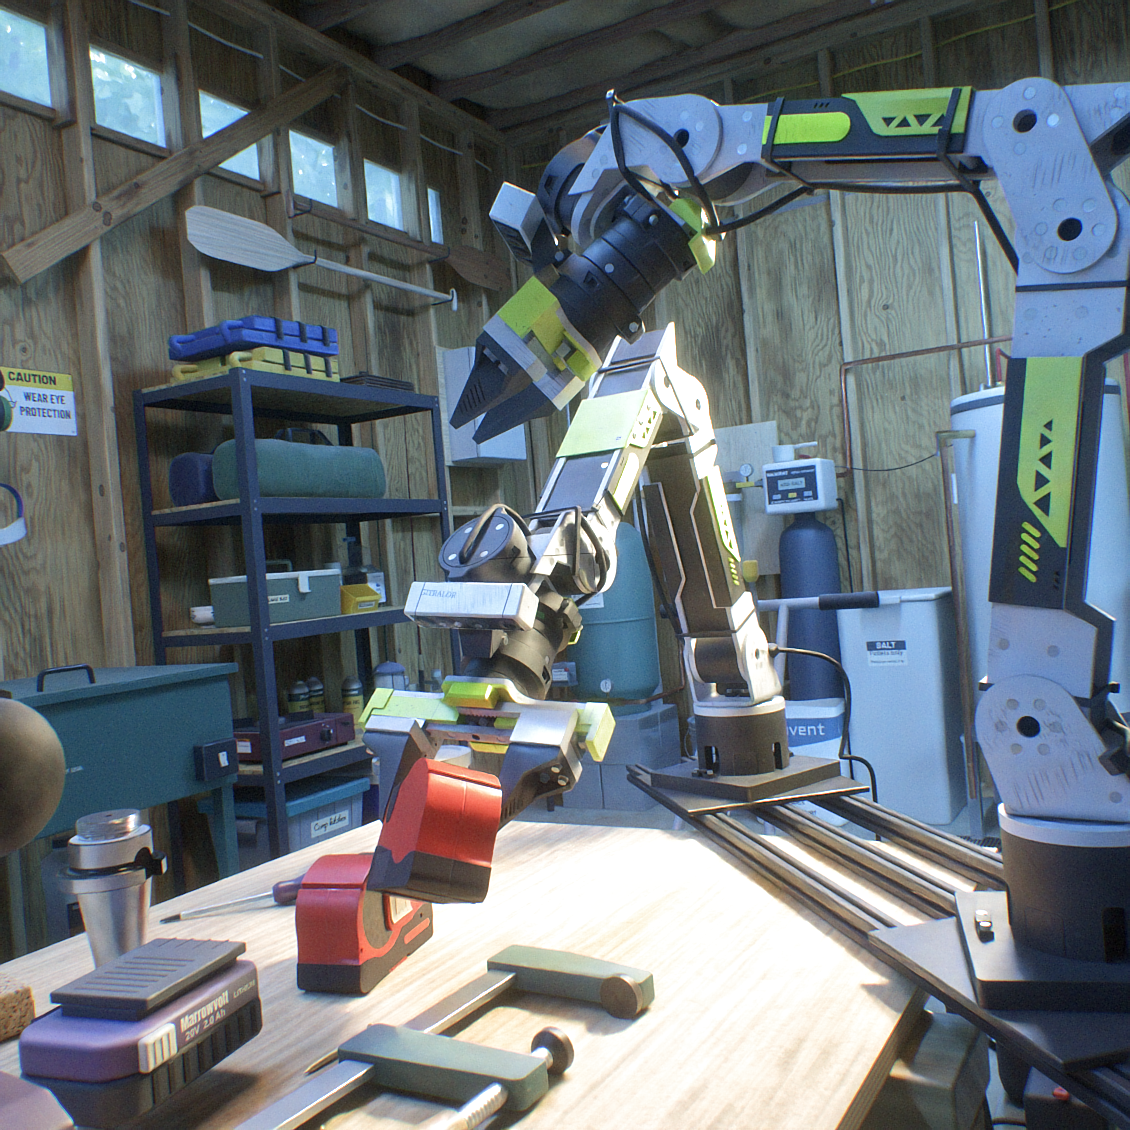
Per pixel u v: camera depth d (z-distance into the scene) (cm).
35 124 311.8
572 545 82.1
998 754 59.6
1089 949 56.2
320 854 108.7
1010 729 59.1
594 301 72.4
